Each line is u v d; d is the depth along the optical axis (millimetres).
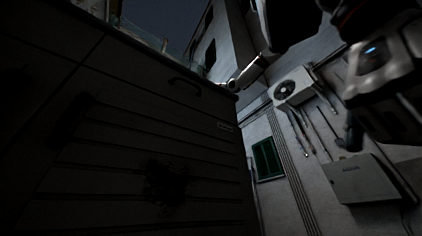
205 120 456
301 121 2564
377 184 1550
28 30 297
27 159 212
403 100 1717
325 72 2510
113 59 375
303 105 2628
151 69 433
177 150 343
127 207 243
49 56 295
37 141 226
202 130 423
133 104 339
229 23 4255
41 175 211
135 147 294
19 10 306
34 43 292
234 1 6407
